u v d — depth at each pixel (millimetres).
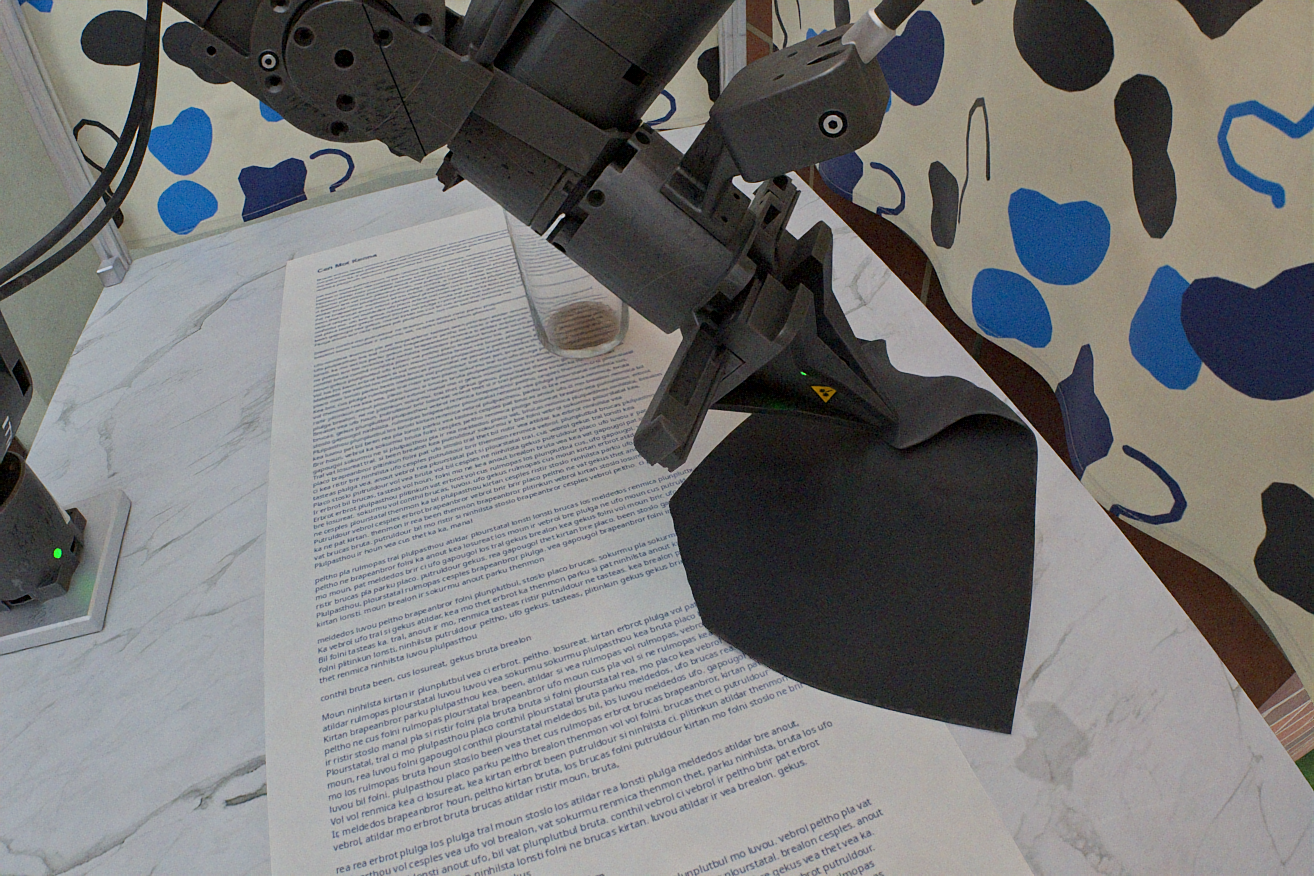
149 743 293
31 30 477
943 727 283
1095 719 277
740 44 635
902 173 517
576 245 269
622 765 283
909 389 337
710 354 268
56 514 339
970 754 274
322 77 207
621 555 354
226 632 334
